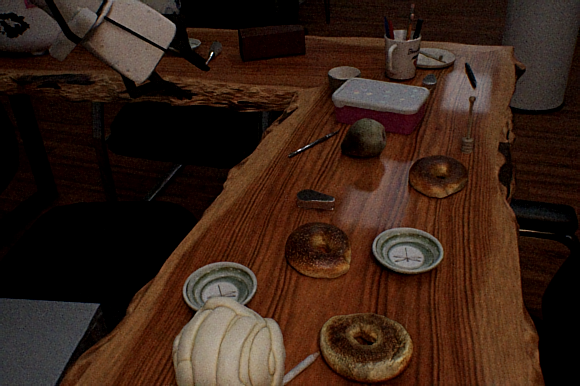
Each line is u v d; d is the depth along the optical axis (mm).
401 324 687
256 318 598
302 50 1522
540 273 1866
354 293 737
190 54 822
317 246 810
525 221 1005
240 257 810
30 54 1644
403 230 813
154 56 792
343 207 906
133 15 763
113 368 650
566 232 993
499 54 1471
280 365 570
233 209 915
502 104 1210
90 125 3000
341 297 732
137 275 1255
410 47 1293
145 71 792
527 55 2757
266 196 944
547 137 2661
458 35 4004
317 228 814
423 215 878
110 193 2059
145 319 714
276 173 1006
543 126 2759
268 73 1428
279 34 1491
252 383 554
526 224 1007
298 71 1431
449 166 951
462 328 678
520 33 2739
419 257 780
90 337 887
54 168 2618
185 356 567
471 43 3846
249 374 554
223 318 587
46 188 2342
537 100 2845
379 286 746
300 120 1187
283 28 1502
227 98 1371
